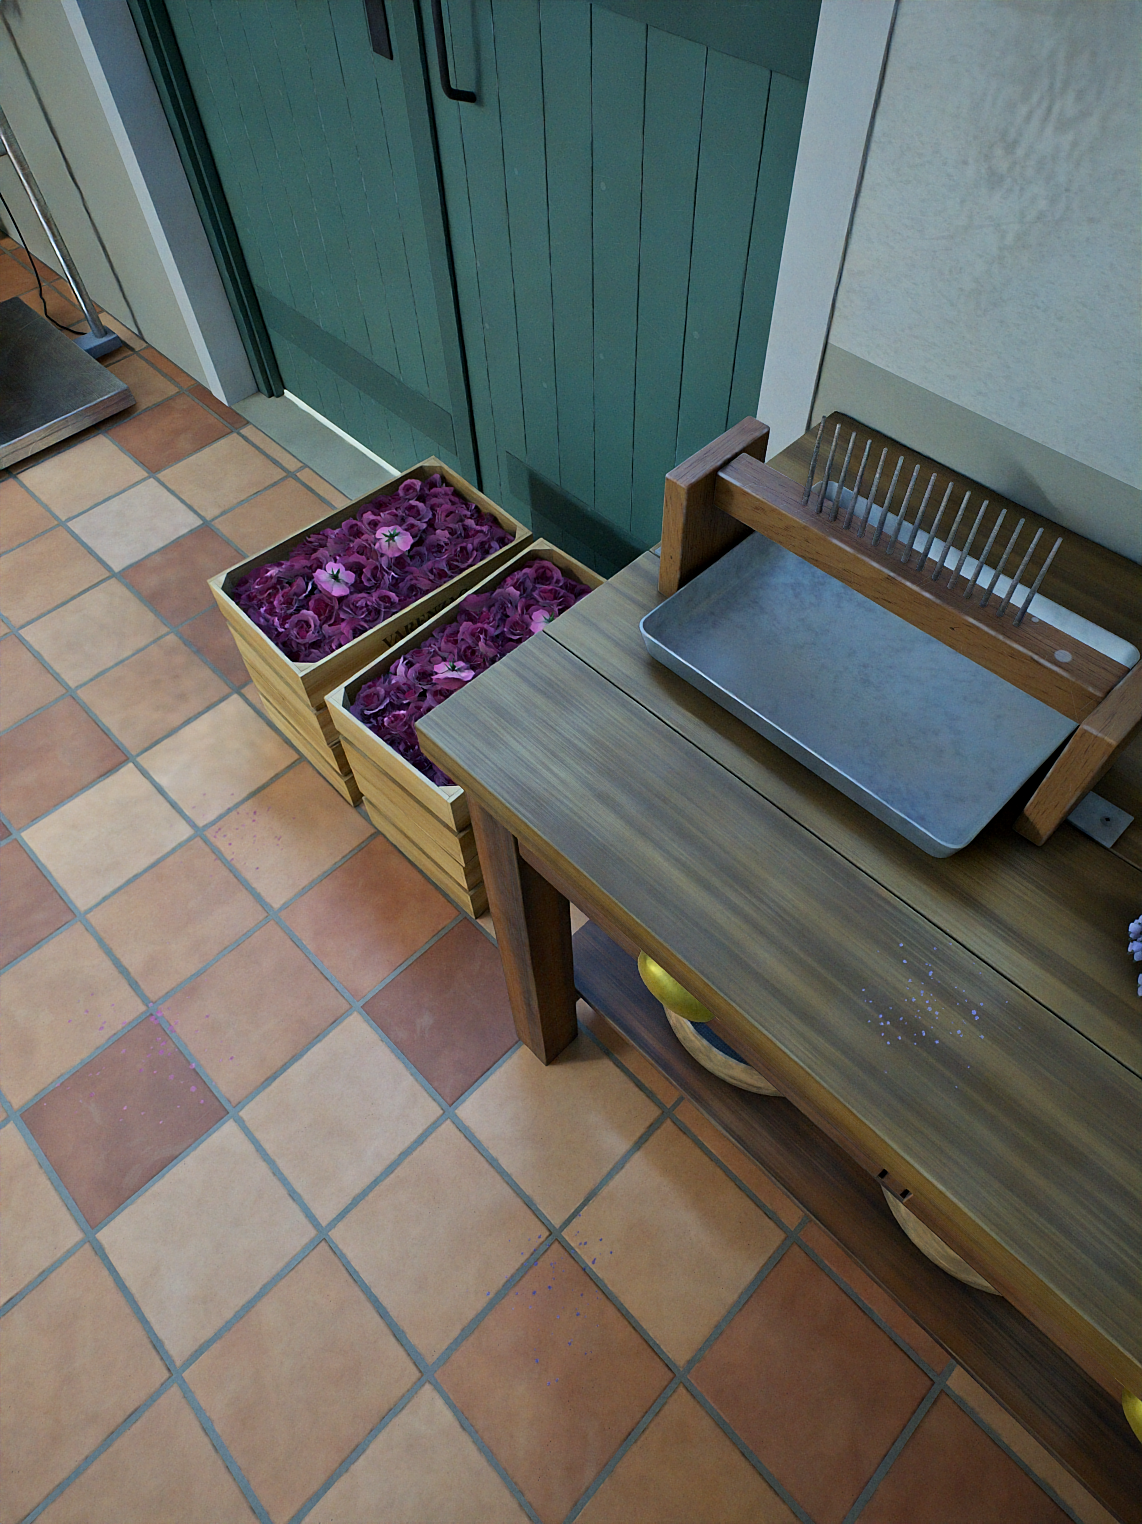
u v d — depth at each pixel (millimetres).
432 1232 1492
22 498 2477
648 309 1512
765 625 985
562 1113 1584
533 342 1767
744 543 1004
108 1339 1430
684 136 1286
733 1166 1532
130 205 2357
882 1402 1359
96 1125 1599
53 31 2109
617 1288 1443
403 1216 1506
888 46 910
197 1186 1540
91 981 1739
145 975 1742
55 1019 1702
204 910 1810
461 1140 1565
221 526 2402
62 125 2366
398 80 1622
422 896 1813
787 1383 1374
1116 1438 1169
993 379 1023
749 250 1315
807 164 1026
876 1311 1419
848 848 843
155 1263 1482
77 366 2654
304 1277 1464
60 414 2538
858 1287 1436
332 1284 1457
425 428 2241
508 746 915
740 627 985
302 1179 1541
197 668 2145
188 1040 1672
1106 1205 681
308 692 1636
